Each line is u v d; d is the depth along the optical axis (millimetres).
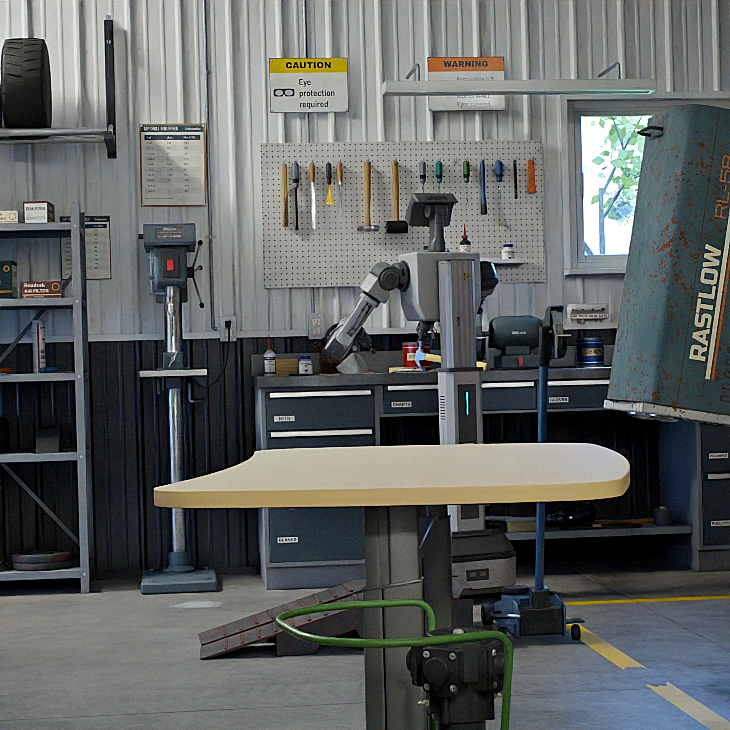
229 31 7670
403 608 2527
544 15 7851
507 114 7832
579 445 3466
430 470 2817
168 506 2521
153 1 7651
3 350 7580
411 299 6699
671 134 4444
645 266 4481
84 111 7618
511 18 7834
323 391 7078
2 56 7139
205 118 7678
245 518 7687
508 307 7835
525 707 4603
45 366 7439
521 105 7840
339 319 7729
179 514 7396
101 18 7625
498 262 7688
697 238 4382
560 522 7515
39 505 7580
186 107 7668
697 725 4325
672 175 4422
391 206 7734
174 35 7662
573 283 7868
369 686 2537
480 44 7807
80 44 7602
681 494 7523
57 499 7605
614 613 6225
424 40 7788
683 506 7498
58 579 7589
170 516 7409
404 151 7740
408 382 7108
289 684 5022
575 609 6348
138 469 7635
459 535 6575
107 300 7631
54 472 7604
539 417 5490
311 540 7100
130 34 7622
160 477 7658
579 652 5430
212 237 7674
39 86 7120
